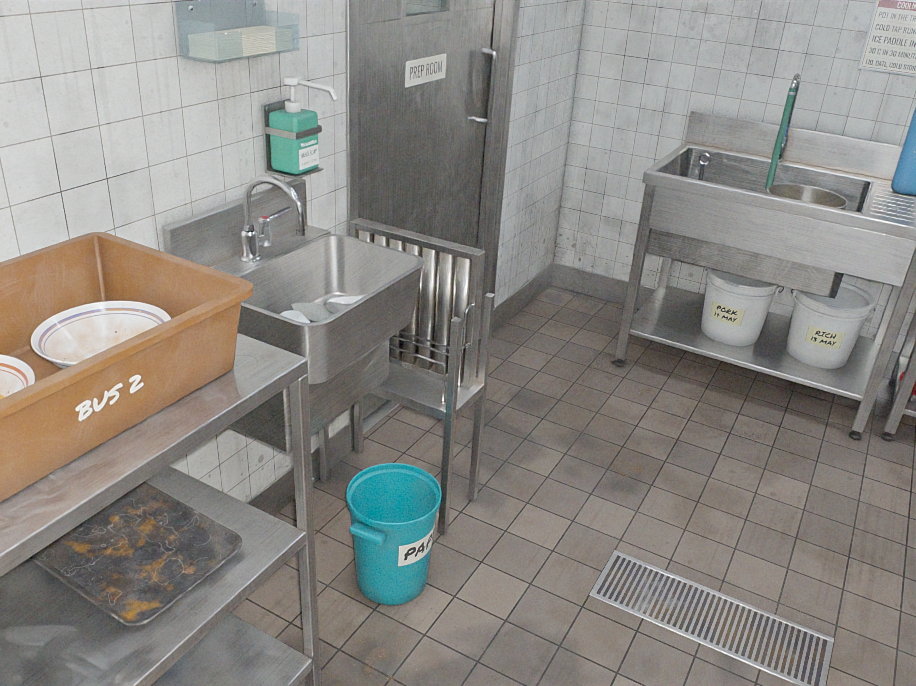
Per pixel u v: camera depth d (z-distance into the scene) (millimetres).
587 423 2807
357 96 2064
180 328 1117
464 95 2703
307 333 1538
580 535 2292
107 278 1400
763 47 2974
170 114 1559
